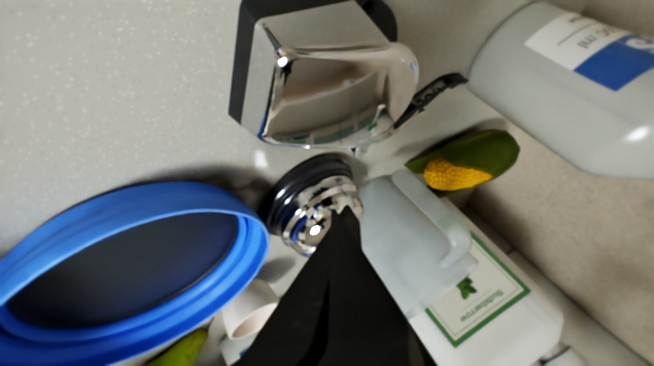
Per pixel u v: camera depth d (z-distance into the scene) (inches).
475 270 19.24
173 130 7.96
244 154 9.77
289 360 3.14
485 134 16.31
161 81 6.99
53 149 6.85
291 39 6.40
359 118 7.82
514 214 24.32
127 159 7.88
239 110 7.92
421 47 10.64
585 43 10.59
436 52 11.23
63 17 5.49
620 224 18.35
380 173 15.44
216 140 8.85
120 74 6.50
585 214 19.61
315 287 3.88
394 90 7.67
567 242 21.66
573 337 22.74
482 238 20.28
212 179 9.81
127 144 7.60
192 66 7.11
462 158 15.16
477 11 10.86
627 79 9.89
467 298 18.62
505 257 19.64
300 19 6.70
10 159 6.59
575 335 22.78
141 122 7.40
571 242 21.41
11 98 5.91
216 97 7.93
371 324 3.14
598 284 21.47
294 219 11.23
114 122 7.09
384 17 8.13
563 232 21.51
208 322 16.95
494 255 19.47
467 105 15.17
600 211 18.80
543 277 24.68
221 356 21.81
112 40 6.03
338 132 7.92
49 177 7.22
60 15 5.45
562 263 22.90
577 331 22.88
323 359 2.93
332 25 6.82
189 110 7.80
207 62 7.22
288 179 11.23
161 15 6.16
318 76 6.67
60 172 7.27
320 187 11.22
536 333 17.50
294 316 3.68
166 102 7.37
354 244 4.15
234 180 10.35
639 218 17.49
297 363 3.04
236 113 8.07
